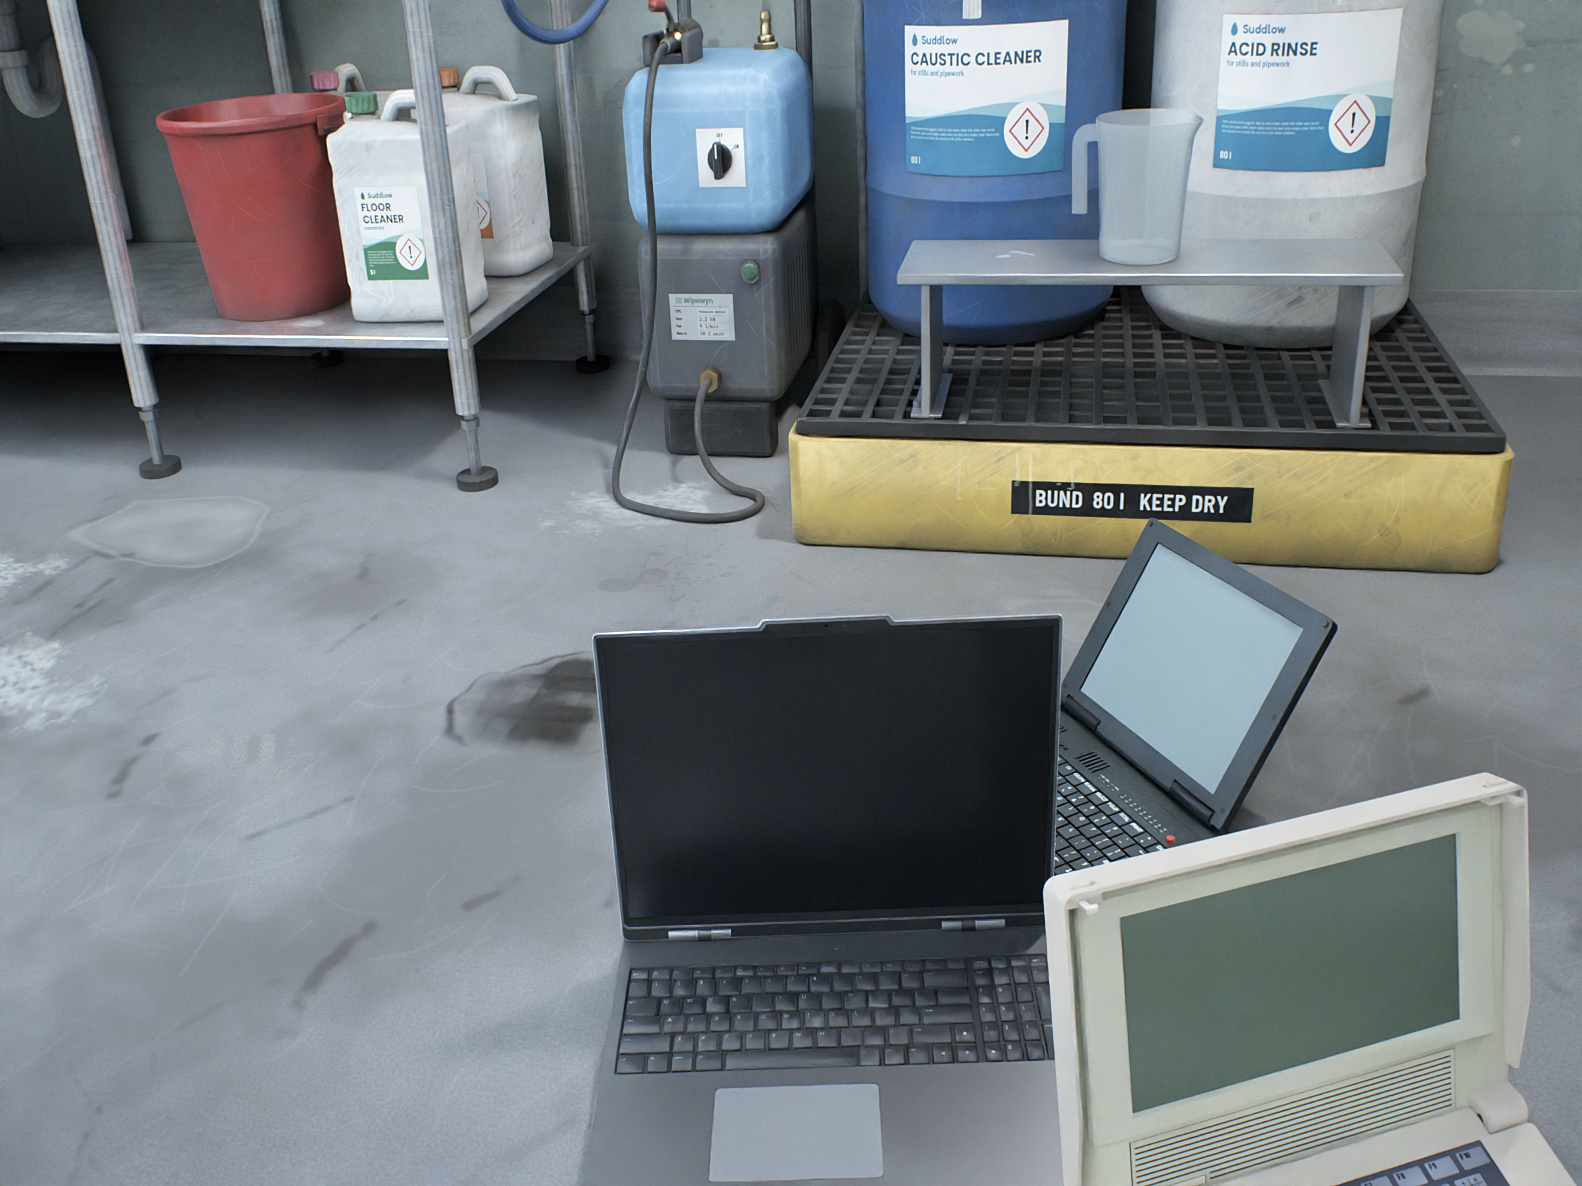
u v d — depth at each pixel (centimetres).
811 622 101.3
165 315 218.6
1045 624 101.2
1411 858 85.0
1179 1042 82.4
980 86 186.1
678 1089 98.6
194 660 163.7
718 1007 105.4
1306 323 188.6
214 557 189.6
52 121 267.2
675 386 209.0
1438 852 85.5
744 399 208.6
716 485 203.1
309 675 159.1
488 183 223.5
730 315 203.0
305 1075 104.6
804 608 167.4
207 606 176.3
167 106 261.0
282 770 141.9
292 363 268.4
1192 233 192.3
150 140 264.3
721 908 110.8
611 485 205.2
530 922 118.9
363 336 202.2
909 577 173.3
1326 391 175.2
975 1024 102.7
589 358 254.6
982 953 108.9
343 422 236.3
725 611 167.8
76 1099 103.6
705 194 196.8
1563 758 132.1
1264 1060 84.1
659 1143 94.6
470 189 208.3
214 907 122.9
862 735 104.8
